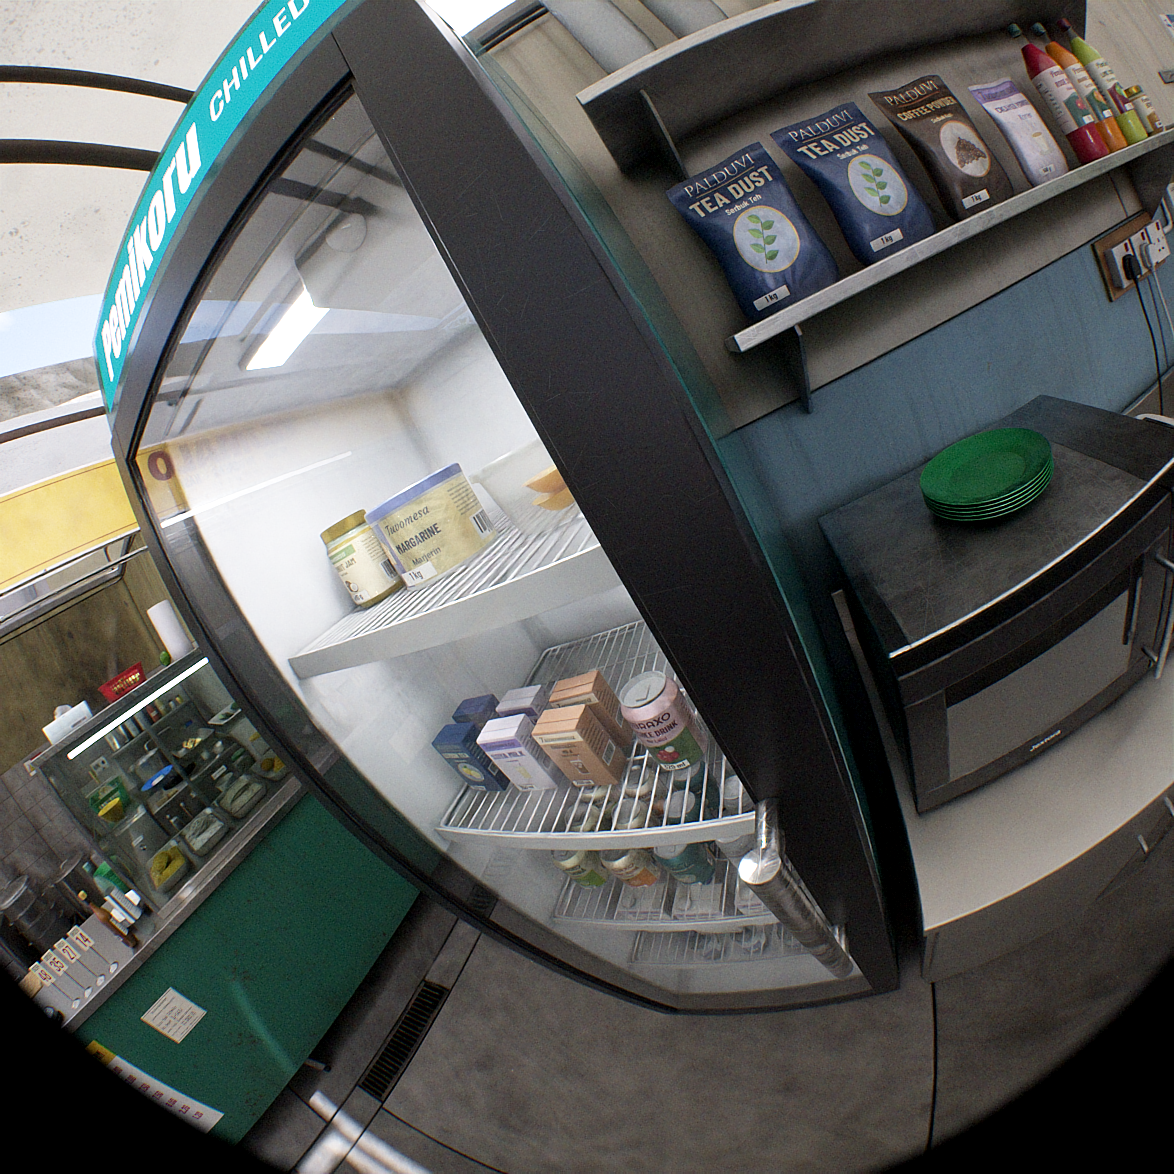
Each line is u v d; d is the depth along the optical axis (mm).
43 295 521
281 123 166
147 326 246
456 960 867
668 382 154
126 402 288
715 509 158
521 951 409
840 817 180
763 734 177
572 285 152
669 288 713
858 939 221
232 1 339
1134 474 216
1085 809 145
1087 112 232
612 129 519
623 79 413
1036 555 273
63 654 1412
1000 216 324
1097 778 160
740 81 486
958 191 410
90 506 844
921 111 400
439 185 154
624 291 172
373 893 1012
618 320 151
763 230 517
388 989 712
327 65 150
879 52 446
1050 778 218
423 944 959
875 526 522
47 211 367
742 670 172
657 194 674
